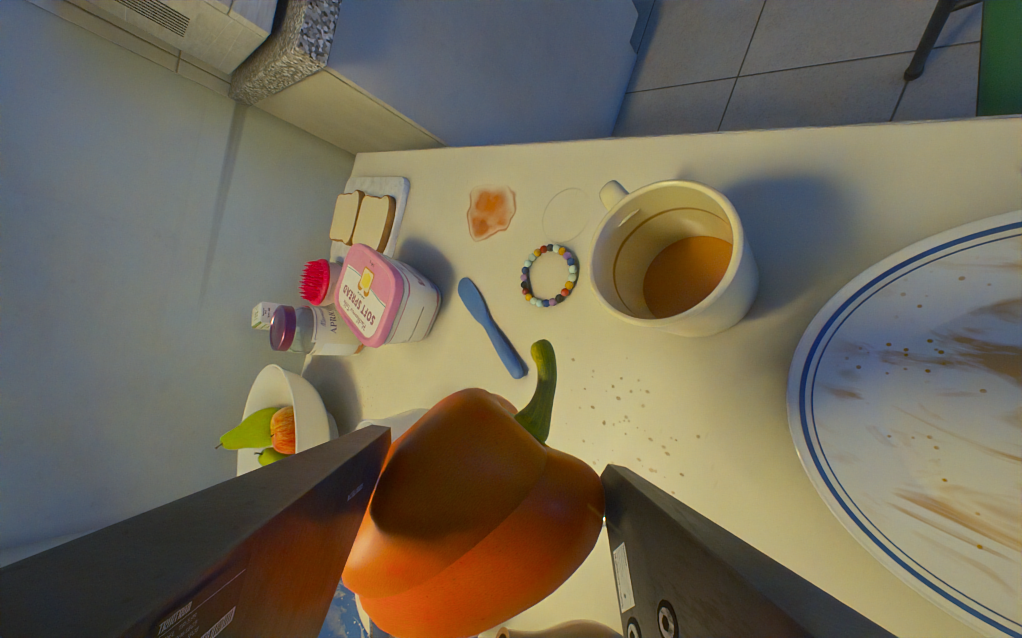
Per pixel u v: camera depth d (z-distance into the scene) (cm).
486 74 70.6
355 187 64.6
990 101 35.4
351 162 104.1
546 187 36.2
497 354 38.0
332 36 49.1
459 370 41.7
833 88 79.8
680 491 24.9
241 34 54.6
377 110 62.9
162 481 95.2
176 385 91.1
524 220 37.7
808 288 21.6
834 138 21.6
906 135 19.6
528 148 38.5
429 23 60.1
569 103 89.4
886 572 18.2
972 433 16.6
